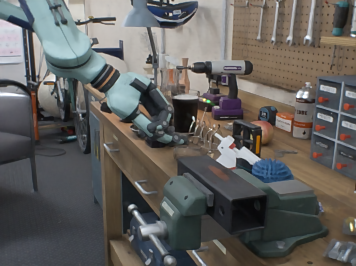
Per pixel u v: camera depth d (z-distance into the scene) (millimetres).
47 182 3370
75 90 3396
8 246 2450
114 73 904
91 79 888
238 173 775
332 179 1084
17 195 3126
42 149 4171
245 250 764
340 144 1133
